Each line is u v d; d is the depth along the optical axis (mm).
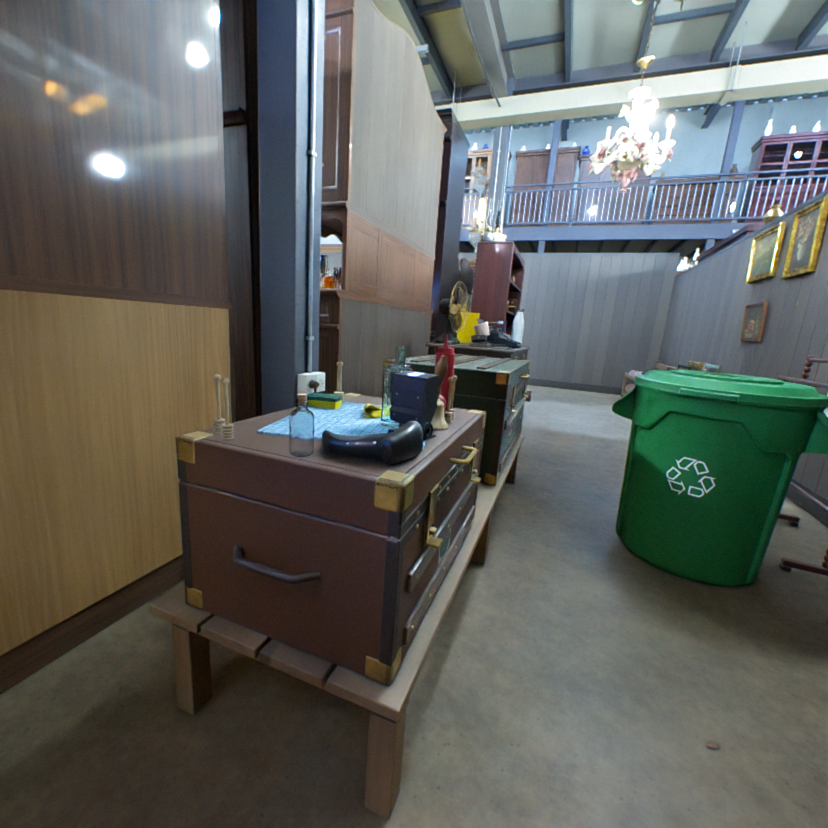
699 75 3358
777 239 2923
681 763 827
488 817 712
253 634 725
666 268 6005
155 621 1107
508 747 835
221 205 1207
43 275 829
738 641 1186
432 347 2548
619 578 1460
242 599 725
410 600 680
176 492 1203
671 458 1454
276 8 1196
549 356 6828
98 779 728
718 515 1388
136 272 1003
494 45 3227
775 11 3068
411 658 697
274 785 738
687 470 1417
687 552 1456
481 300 3538
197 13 1054
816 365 2321
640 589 1404
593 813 729
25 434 839
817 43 3275
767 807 758
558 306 6638
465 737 849
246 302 1438
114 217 938
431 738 842
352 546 612
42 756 759
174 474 1188
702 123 10881
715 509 1388
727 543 1401
